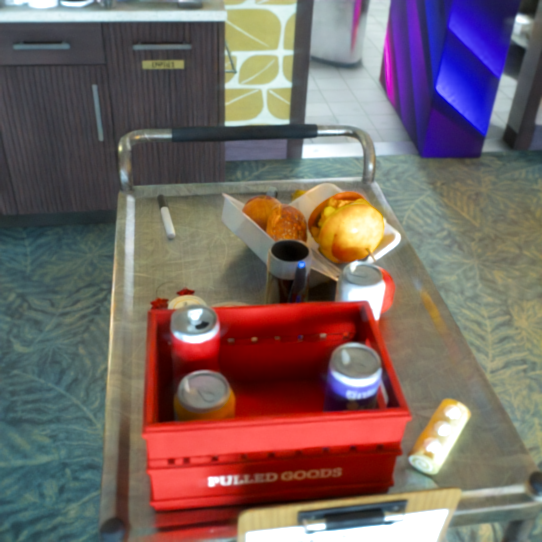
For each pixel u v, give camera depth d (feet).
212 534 2.343
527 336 7.888
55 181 8.757
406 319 3.369
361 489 2.510
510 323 8.067
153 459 2.259
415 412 2.874
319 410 2.809
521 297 8.487
